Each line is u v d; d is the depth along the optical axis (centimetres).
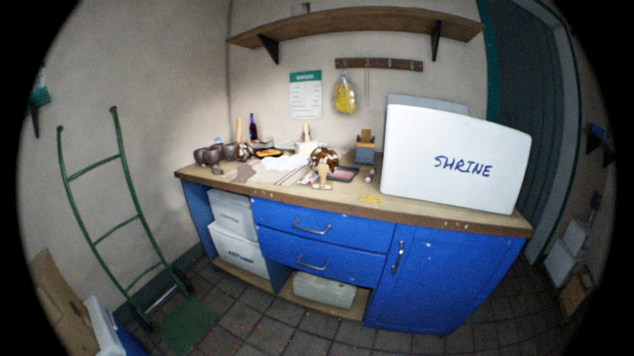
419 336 64.1
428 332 56.9
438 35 52.8
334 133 106.3
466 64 61.8
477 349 43.0
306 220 55.1
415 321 57.3
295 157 76.9
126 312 50.4
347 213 47.7
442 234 40.6
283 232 61.7
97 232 44.2
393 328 62.8
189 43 76.6
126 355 18.7
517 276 72.9
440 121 37.5
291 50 94.2
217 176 66.8
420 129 40.6
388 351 60.3
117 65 39.5
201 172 72.3
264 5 84.5
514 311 50.0
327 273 61.3
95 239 42.4
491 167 34.4
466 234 37.8
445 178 41.8
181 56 75.6
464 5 43.8
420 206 44.0
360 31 76.7
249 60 105.8
